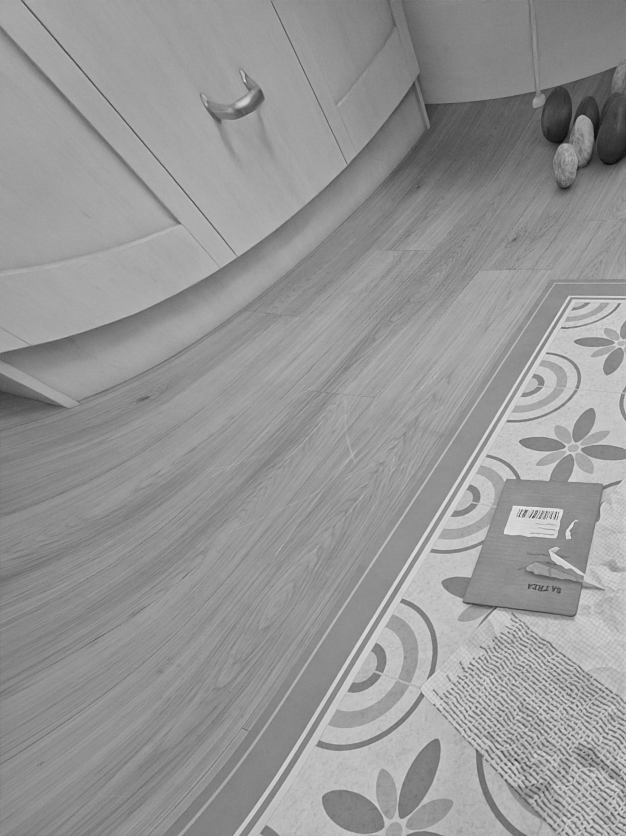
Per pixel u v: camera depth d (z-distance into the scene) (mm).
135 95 1039
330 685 532
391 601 583
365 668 536
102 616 658
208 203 1092
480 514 639
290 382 944
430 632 547
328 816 451
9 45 966
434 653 530
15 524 787
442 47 1641
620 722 449
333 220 1355
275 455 810
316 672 545
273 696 539
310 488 741
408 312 1021
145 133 1038
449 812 432
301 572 642
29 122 960
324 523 689
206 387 985
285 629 591
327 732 500
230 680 563
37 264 942
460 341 909
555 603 531
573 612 520
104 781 524
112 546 739
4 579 720
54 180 964
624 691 465
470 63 1627
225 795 484
